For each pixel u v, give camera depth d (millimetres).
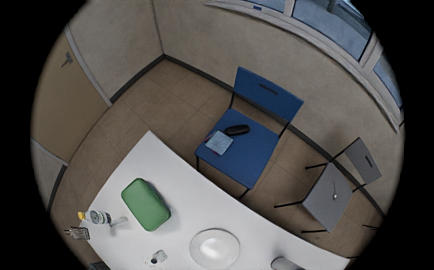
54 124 935
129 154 689
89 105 1370
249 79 845
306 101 1147
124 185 624
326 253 455
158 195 617
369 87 556
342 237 1004
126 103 1707
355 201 1181
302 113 1277
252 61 1220
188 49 1591
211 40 1291
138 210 516
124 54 1421
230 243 527
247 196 1303
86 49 912
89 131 1545
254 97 921
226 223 574
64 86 891
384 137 646
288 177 1367
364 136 853
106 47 1134
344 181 877
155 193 572
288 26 718
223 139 992
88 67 1079
